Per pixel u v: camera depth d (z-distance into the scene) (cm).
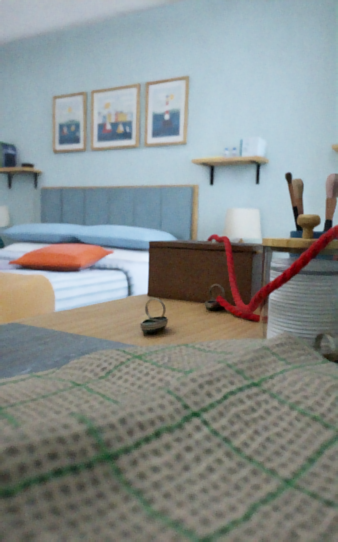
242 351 24.5
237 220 259.1
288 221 272.3
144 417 17.1
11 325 41.7
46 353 33.1
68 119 354.3
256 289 57.7
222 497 14.6
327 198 58.1
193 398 19.2
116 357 27.0
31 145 378.2
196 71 298.1
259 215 264.5
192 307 54.3
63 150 357.2
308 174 265.1
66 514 12.9
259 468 16.2
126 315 48.2
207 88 294.8
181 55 303.1
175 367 25.3
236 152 286.8
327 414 19.8
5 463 13.1
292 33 266.0
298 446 17.5
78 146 350.7
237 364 22.6
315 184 263.4
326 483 15.5
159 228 310.3
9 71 385.8
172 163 310.9
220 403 19.3
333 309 34.3
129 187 325.6
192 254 58.4
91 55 341.1
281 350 26.5
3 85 390.5
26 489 13.0
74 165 355.9
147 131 317.6
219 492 14.8
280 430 18.5
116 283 228.1
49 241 310.9
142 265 248.3
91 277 215.1
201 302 58.3
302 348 28.3
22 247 320.5
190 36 299.0
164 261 60.3
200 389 20.0
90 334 39.4
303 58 263.5
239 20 281.7
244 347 28.8
